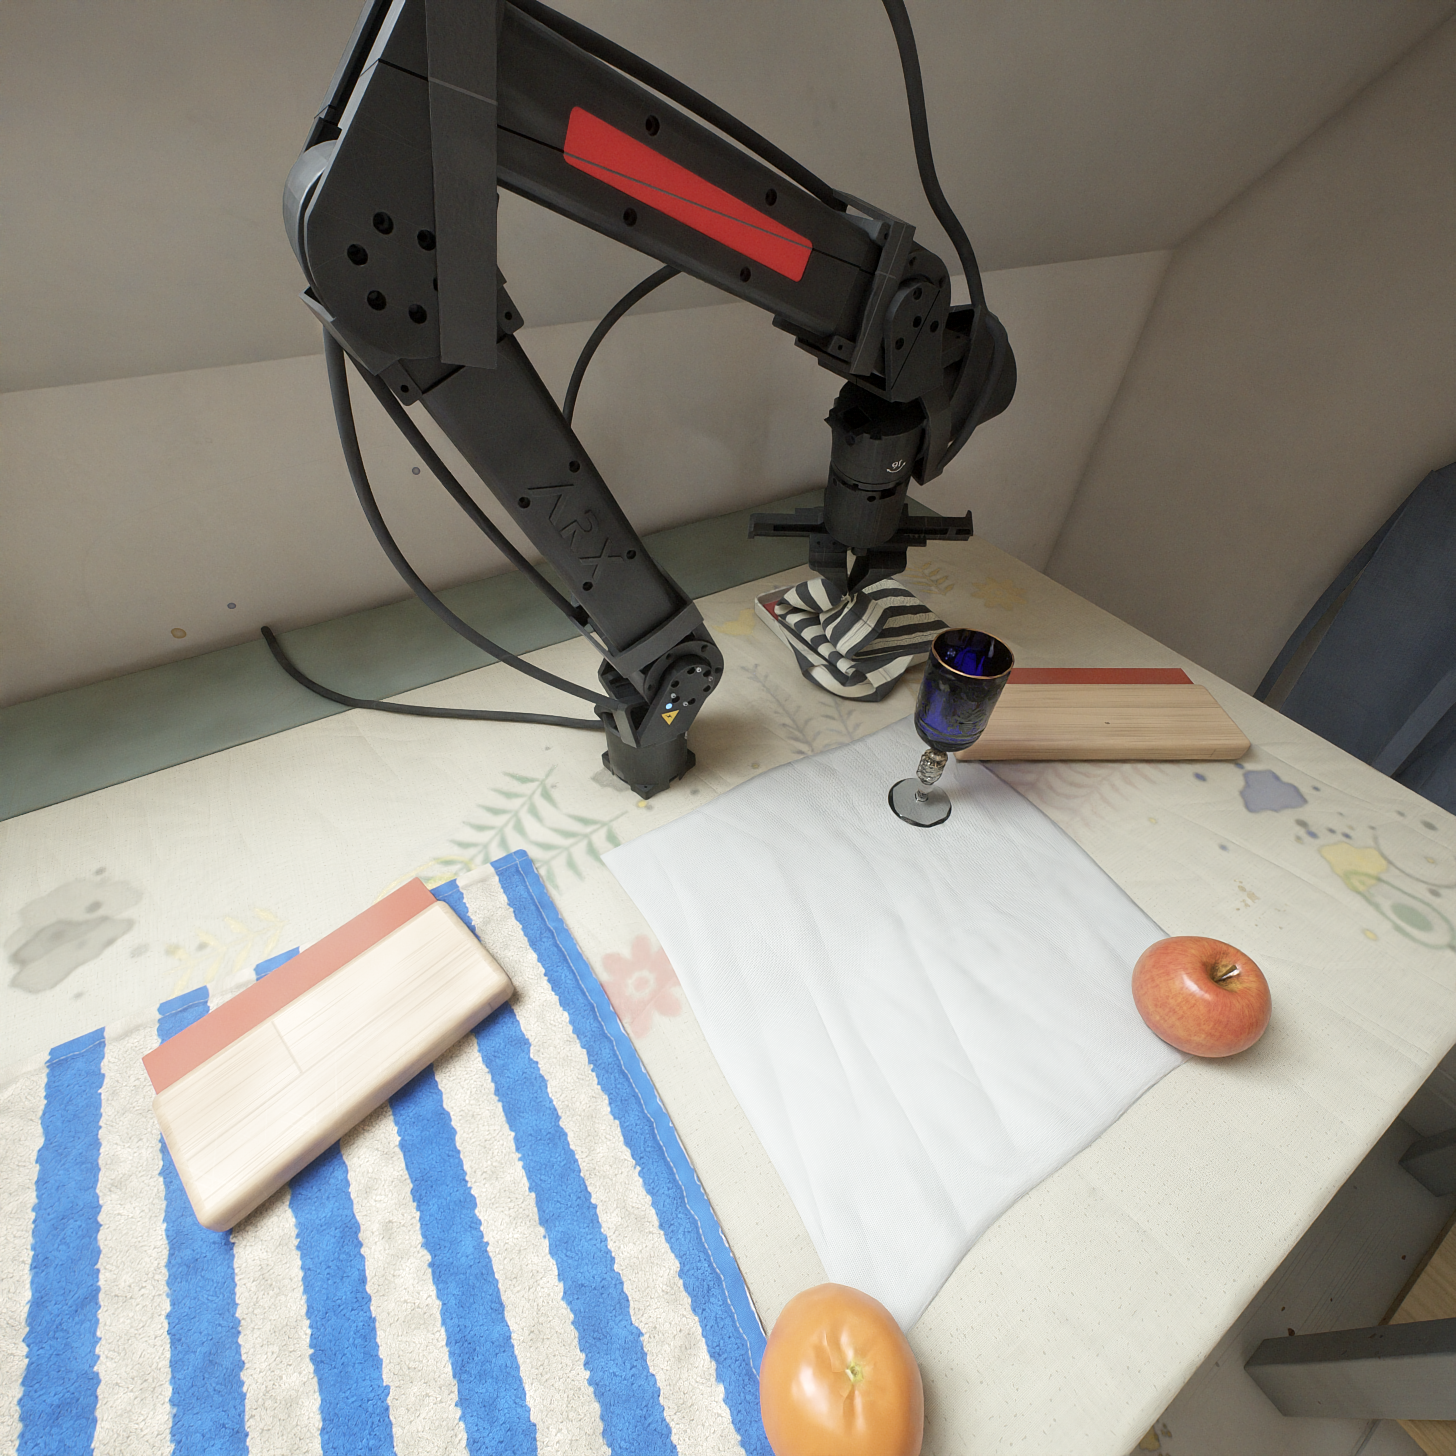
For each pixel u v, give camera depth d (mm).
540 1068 366
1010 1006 402
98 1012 385
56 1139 336
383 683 599
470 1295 298
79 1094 351
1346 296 879
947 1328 298
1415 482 886
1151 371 1107
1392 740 945
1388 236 829
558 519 338
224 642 647
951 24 492
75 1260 303
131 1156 332
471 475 674
